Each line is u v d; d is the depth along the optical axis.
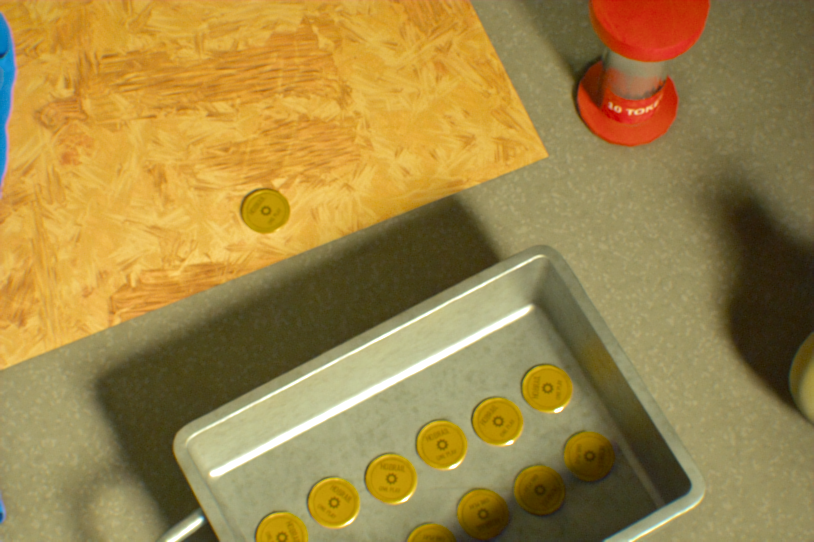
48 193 0.990
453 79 1.017
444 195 0.990
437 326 0.925
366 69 1.019
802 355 0.904
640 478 0.925
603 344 0.900
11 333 0.959
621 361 0.895
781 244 0.979
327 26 1.030
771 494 0.927
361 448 0.932
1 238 0.980
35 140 1.003
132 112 1.009
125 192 0.991
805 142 1.003
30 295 0.968
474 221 0.985
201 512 0.873
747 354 0.955
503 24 1.031
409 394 0.943
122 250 0.978
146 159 0.998
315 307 0.966
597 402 0.940
